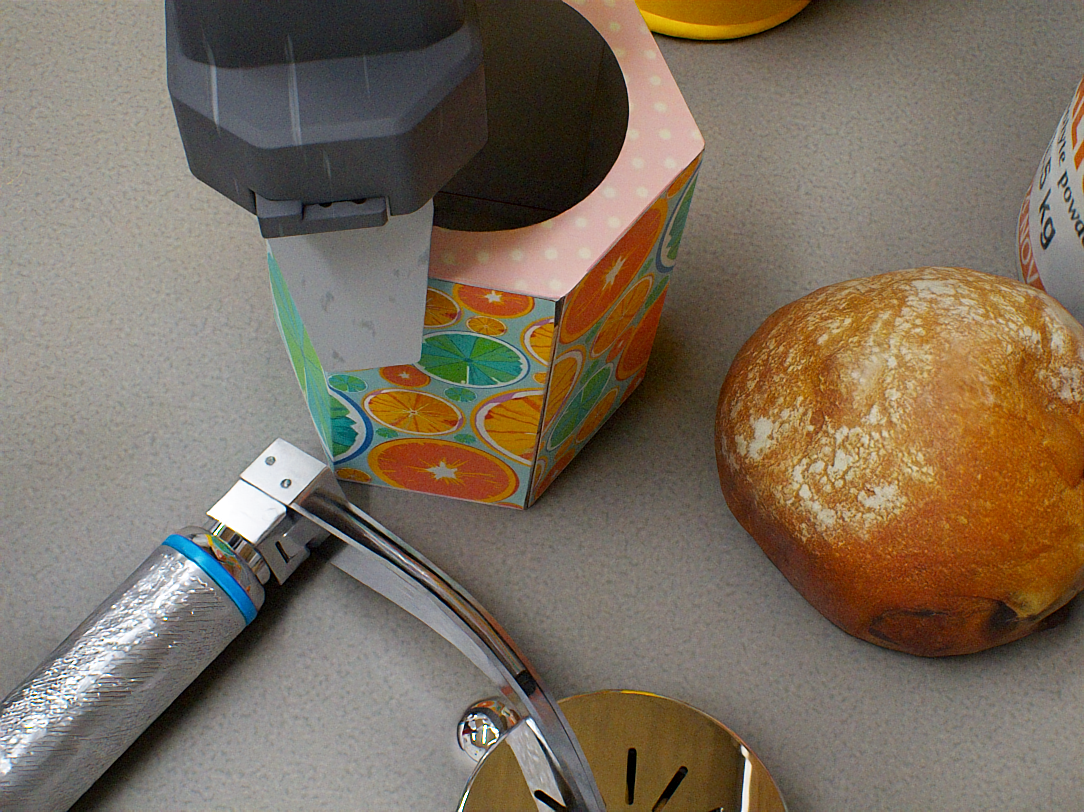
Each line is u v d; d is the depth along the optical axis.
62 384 0.493
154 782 0.450
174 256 0.512
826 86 0.555
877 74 0.558
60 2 0.546
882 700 0.473
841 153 0.545
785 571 0.476
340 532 0.445
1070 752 0.471
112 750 0.434
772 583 0.485
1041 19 0.572
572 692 0.468
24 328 0.499
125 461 0.485
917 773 0.466
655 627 0.477
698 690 0.471
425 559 0.452
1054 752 0.471
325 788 0.452
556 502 0.490
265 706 0.460
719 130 0.545
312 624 0.470
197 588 0.443
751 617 0.480
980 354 0.446
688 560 0.486
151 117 0.531
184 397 0.494
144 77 0.537
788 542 0.462
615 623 0.477
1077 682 0.479
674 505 0.492
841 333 0.457
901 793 0.463
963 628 0.456
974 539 0.441
